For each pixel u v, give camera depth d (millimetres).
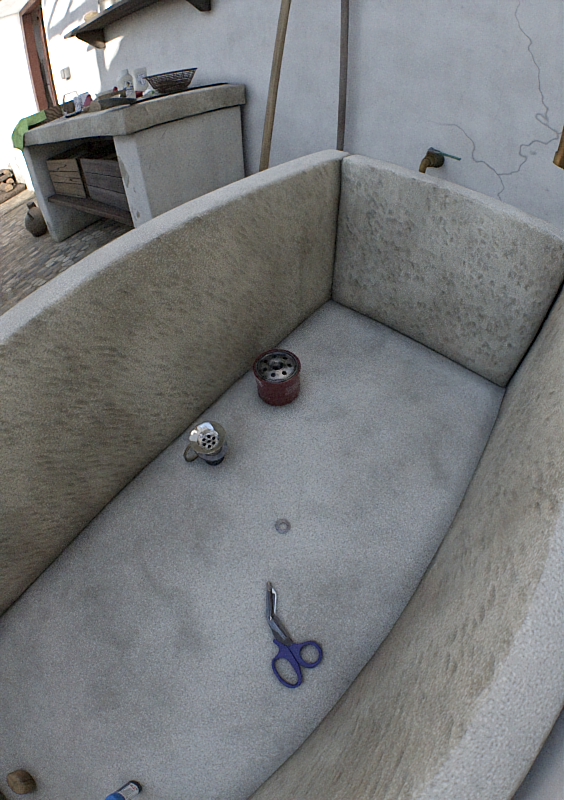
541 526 230
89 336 452
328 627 523
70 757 335
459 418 775
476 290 710
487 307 716
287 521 639
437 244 704
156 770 350
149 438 671
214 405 807
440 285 764
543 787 93
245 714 430
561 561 189
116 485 648
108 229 1960
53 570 562
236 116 1125
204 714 426
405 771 140
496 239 603
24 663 436
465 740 128
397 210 710
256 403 809
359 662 483
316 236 800
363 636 510
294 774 289
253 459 723
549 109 562
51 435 465
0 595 465
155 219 500
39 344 387
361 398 814
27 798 245
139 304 501
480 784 105
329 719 388
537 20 390
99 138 1715
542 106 569
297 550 609
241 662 486
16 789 235
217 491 680
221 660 487
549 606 171
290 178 619
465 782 108
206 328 659
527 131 649
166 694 443
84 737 368
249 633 518
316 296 953
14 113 2383
